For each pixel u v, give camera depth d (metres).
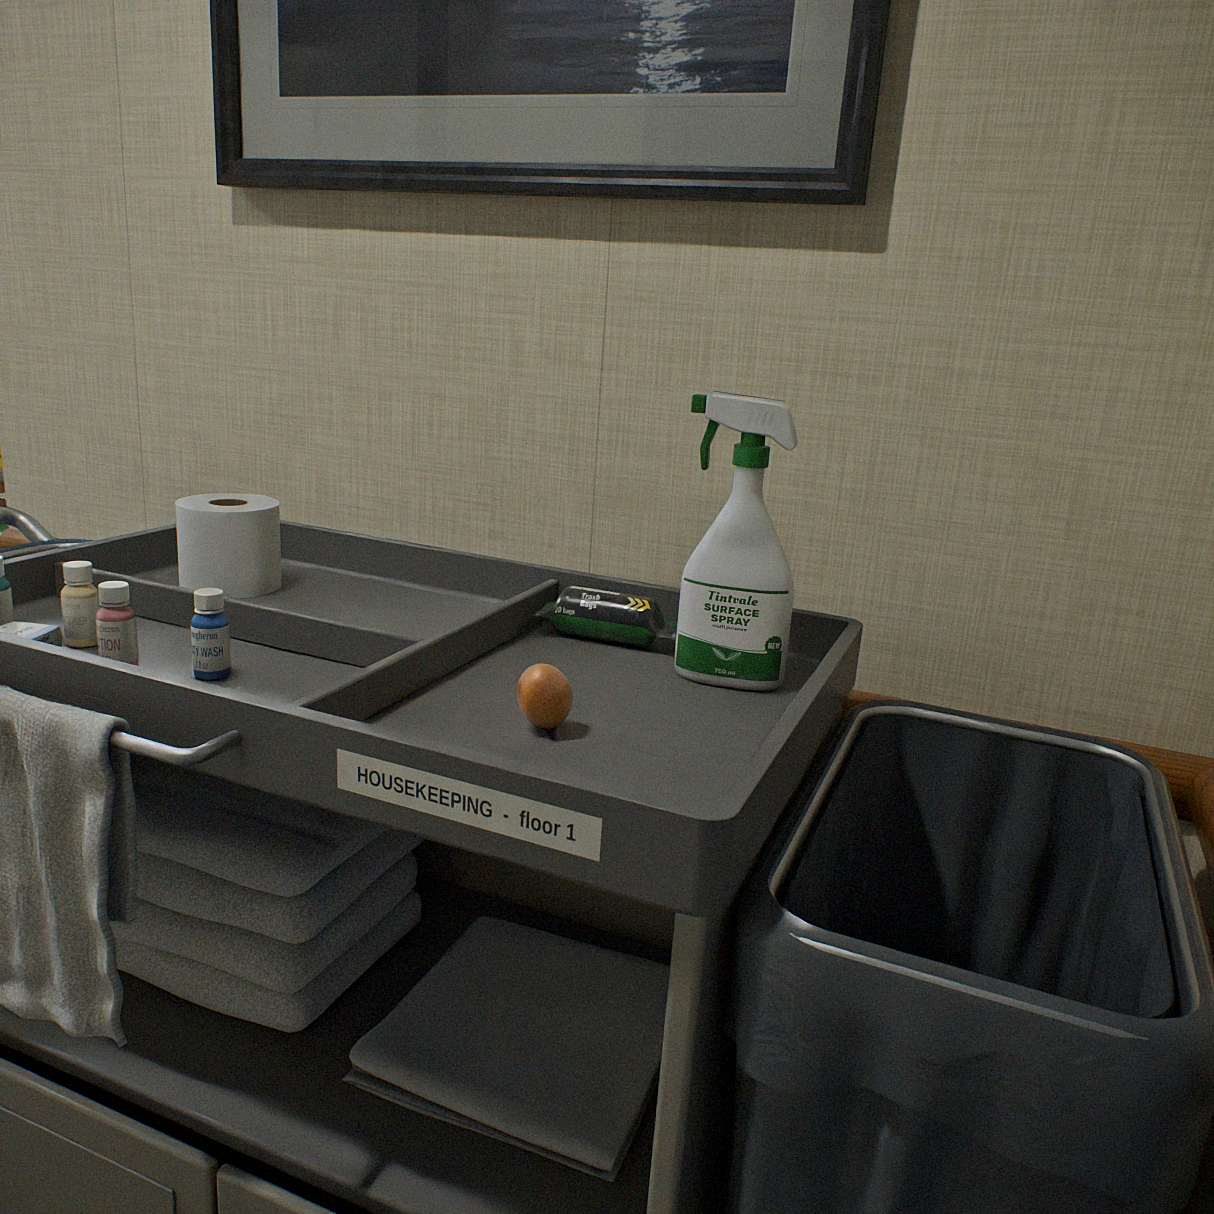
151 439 1.422
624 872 0.637
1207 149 0.893
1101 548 1.001
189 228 1.315
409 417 1.259
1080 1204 0.595
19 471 1.534
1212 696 0.995
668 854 0.622
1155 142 0.906
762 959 0.633
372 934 1.115
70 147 1.355
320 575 1.248
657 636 1.103
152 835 1.005
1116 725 1.034
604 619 1.047
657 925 1.199
